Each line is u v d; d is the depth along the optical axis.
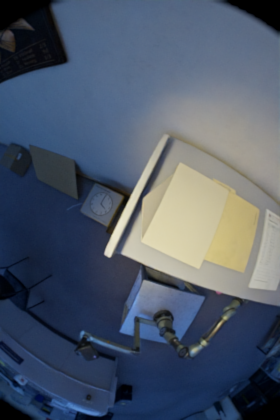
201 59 0.147
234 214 0.387
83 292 1.546
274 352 0.890
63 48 0.160
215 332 0.447
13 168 1.468
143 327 0.943
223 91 0.200
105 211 1.232
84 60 0.216
